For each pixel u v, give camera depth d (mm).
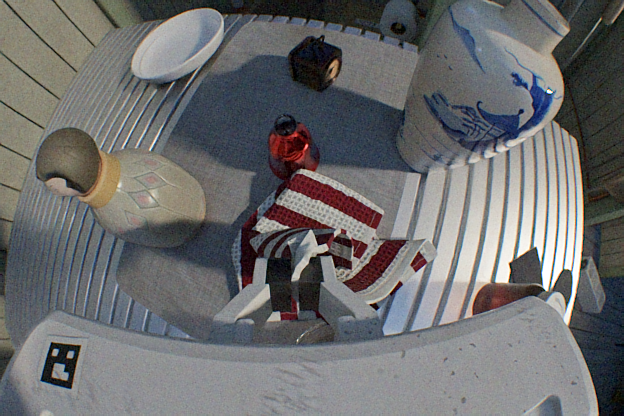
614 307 744
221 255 291
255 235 263
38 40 293
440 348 51
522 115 109
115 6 484
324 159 307
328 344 57
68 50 429
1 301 347
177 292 285
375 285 215
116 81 397
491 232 269
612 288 804
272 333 266
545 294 144
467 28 103
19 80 298
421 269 270
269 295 90
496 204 276
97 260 309
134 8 582
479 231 272
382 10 948
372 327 68
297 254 96
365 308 75
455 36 114
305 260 92
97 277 303
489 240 268
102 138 362
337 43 351
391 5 489
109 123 368
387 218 284
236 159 317
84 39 466
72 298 299
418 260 270
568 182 266
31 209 357
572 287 224
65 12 327
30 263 326
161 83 351
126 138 353
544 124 110
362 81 329
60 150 115
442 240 275
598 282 739
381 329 67
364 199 277
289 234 168
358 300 78
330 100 325
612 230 733
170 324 277
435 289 263
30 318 297
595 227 980
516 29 84
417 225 282
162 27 367
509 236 265
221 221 301
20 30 204
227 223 299
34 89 371
